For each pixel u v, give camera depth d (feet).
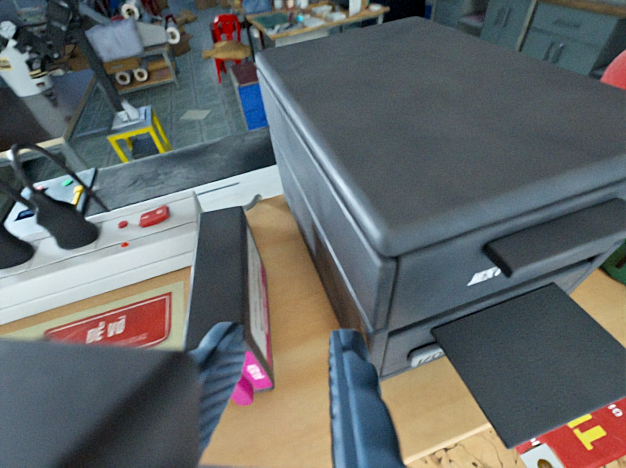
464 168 0.300
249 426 0.535
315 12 8.756
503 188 0.275
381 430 0.221
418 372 0.565
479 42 0.526
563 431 1.459
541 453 1.412
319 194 0.425
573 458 1.389
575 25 7.099
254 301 0.520
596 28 6.739
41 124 5.963
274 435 0.522
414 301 0.343
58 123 5.902
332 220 0.396
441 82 0.436
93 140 10.431
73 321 0.723
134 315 0.715
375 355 0.431
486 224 0.278
